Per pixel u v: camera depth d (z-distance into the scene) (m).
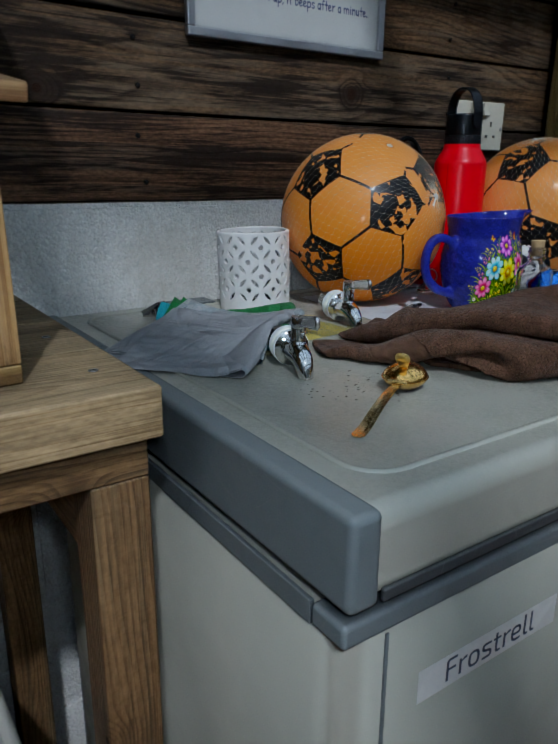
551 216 0.920
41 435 0.415
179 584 0.573
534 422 0.485
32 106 0.823
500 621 0.473
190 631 0.570
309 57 1.025
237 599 0.483
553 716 0.563
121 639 0.514
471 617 0.449
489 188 0.966
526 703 0.528
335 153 0.816
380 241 0.798
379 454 0.432
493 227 0.792
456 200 0.934
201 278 1.013
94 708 0.562
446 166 0.929
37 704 0.953
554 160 0.927
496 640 0.475
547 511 0.466
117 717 0.531
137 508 0.492
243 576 0.469
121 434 0.447
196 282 1.010
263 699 0.475
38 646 0.930
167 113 0.946
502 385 0.573
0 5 0.775
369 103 1.112
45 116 0.832
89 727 0.954
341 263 0.819
